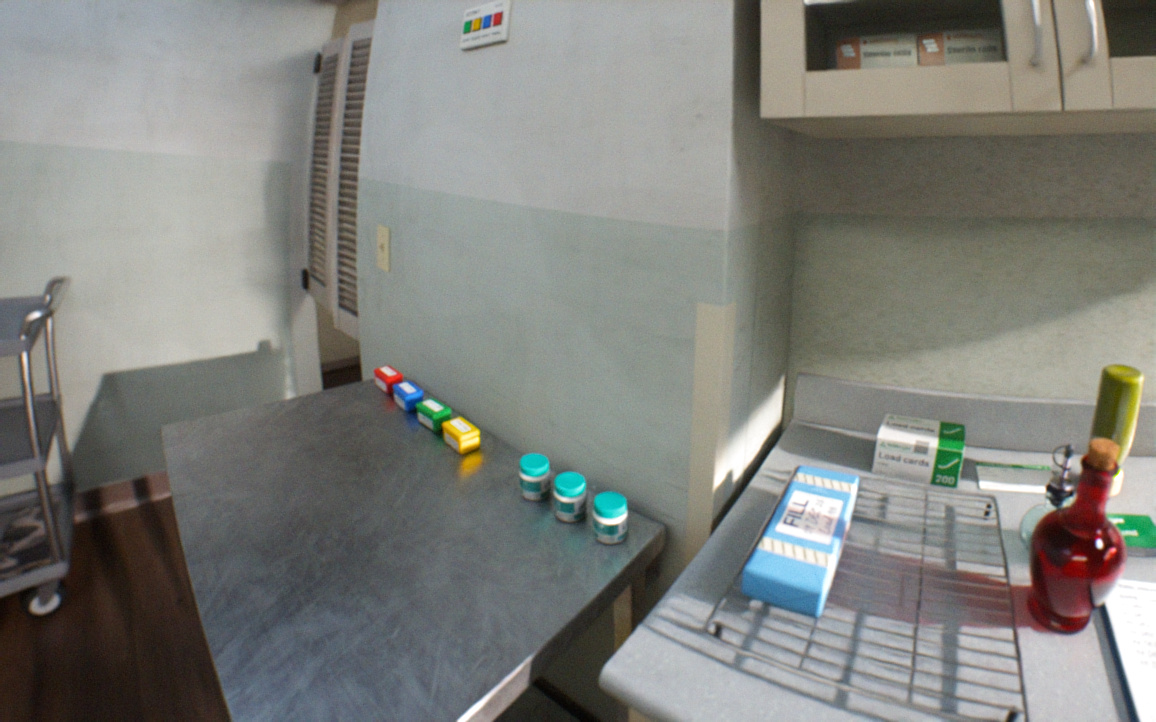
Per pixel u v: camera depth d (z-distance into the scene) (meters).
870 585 0.361
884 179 0.781
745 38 0.640
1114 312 0.548
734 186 0.593
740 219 0.609
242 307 1.288
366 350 1.045
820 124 0.596
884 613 0.319
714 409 0.544
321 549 0.359
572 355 0.671
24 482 0.543
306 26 1.588
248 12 1.368
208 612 0.224
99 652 0.373
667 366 0.587
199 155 1.206
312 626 0.257
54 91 0.781
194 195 1.181
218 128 1.273
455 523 0.472
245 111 1.368
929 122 0.528
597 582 0.408
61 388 0.699
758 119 0.676
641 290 0.622
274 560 0.317
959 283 0.691
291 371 1.412
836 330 0.786
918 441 0.566
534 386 0.706
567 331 0.681
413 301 0.921
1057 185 0.629
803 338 0.814
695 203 0.597
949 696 0.201
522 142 0.774
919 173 0.752
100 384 0.800
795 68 0.546
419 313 0.904
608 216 0.664
